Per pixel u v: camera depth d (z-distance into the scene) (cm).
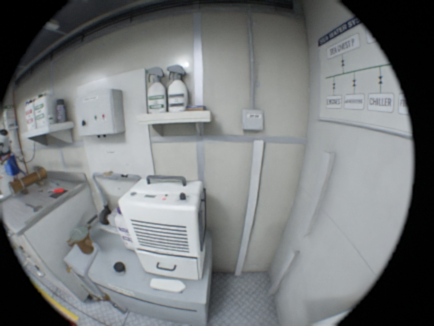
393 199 20.3
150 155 82.2
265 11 49.9
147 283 56.2
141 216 48.5
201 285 57.0
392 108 19.8
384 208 23.0
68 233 72.6
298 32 52.8
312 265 52.8
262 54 60.3
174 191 54.7
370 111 28.2
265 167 79.3
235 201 88.2
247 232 89.6
